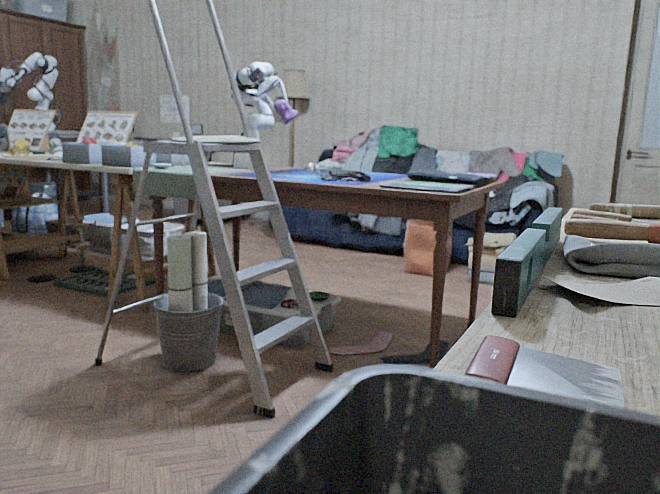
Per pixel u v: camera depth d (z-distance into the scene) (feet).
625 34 14.262
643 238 2.814
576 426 0.620
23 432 5.857
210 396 6.773
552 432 0.631
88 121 12.457
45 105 17.965
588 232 2.930
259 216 20.106
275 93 19.074
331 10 17.708
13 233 14.328
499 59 15.700
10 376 7.129
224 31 19.604
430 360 7.423
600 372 1.281
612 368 1.309
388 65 17.155
